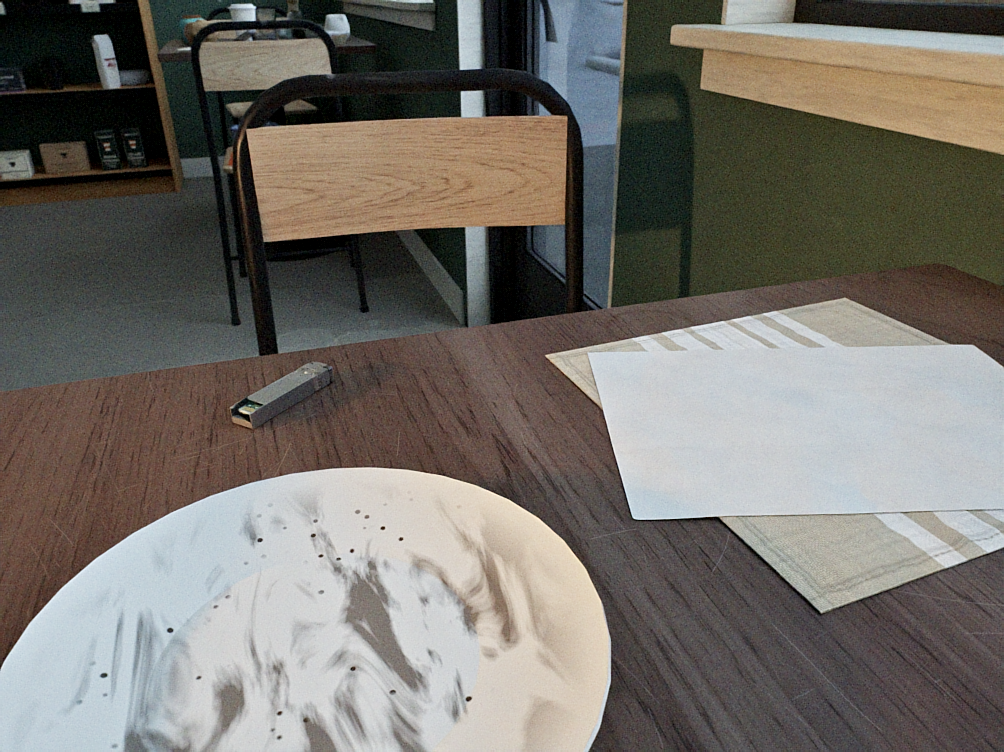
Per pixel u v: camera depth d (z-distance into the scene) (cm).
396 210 88.7
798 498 30.4
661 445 34.0
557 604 23.9
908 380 38.9
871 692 22.4
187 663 23.0
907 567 26.9
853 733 21.2
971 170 62.4
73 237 326.3
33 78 382.9
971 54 55.3
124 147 385.0
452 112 213.3
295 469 33.2
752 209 90.7
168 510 30.7
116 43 386.8
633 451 33.7
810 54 70.7
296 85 80.5
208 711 21.5
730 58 88.4
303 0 403.8
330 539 27.7
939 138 63.4
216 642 23.7
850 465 32.3
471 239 219.9
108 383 40.7
